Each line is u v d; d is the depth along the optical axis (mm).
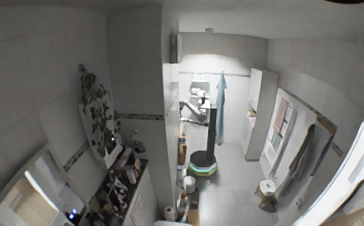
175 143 1706
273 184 2084
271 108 2521
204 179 2654
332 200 1007
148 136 1253
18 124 300
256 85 2554
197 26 1904
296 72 1743
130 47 943
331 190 739
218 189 2430
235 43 2702
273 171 2305
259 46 2676
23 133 327
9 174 214
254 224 1732
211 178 2675
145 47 942
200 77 2963
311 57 1369
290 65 1902
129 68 1011
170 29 1114
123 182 1060
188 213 1824
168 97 1246
